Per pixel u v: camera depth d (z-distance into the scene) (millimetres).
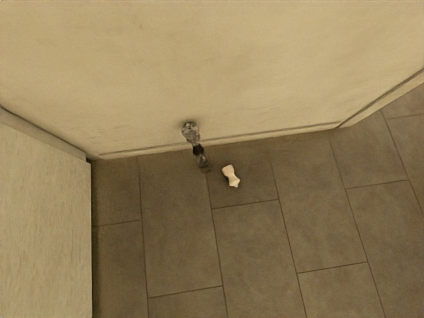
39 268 534
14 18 316
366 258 874
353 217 916
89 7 316
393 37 477
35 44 363
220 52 444
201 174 964
